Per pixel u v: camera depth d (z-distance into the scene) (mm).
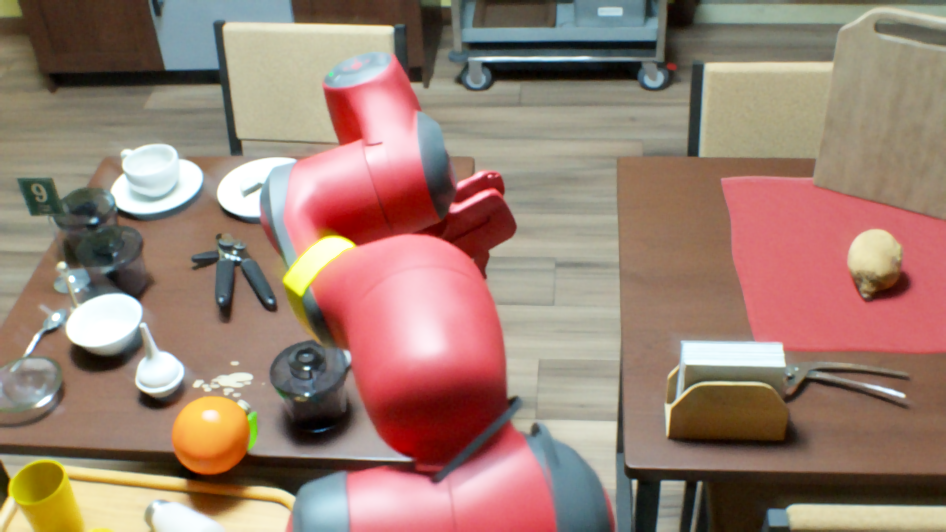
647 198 1783
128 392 1501
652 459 1357
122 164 1956
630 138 3295
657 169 1845
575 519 670
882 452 1342
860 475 1322
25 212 3181
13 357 1570
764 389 1312
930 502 1629
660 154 3219
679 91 3493
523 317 2699
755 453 1354
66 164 3372
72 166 3360
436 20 3759
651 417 1412
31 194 1592
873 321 1525
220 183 1889
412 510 662
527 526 664
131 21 3513
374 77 983
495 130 3372
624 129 3336
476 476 678
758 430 1359
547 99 3499
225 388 1497
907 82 1592
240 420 1334
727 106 1934
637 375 1472
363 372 705
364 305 741
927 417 1381
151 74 3698
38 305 1659
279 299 1638
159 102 3635
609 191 3089
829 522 1150
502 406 699
